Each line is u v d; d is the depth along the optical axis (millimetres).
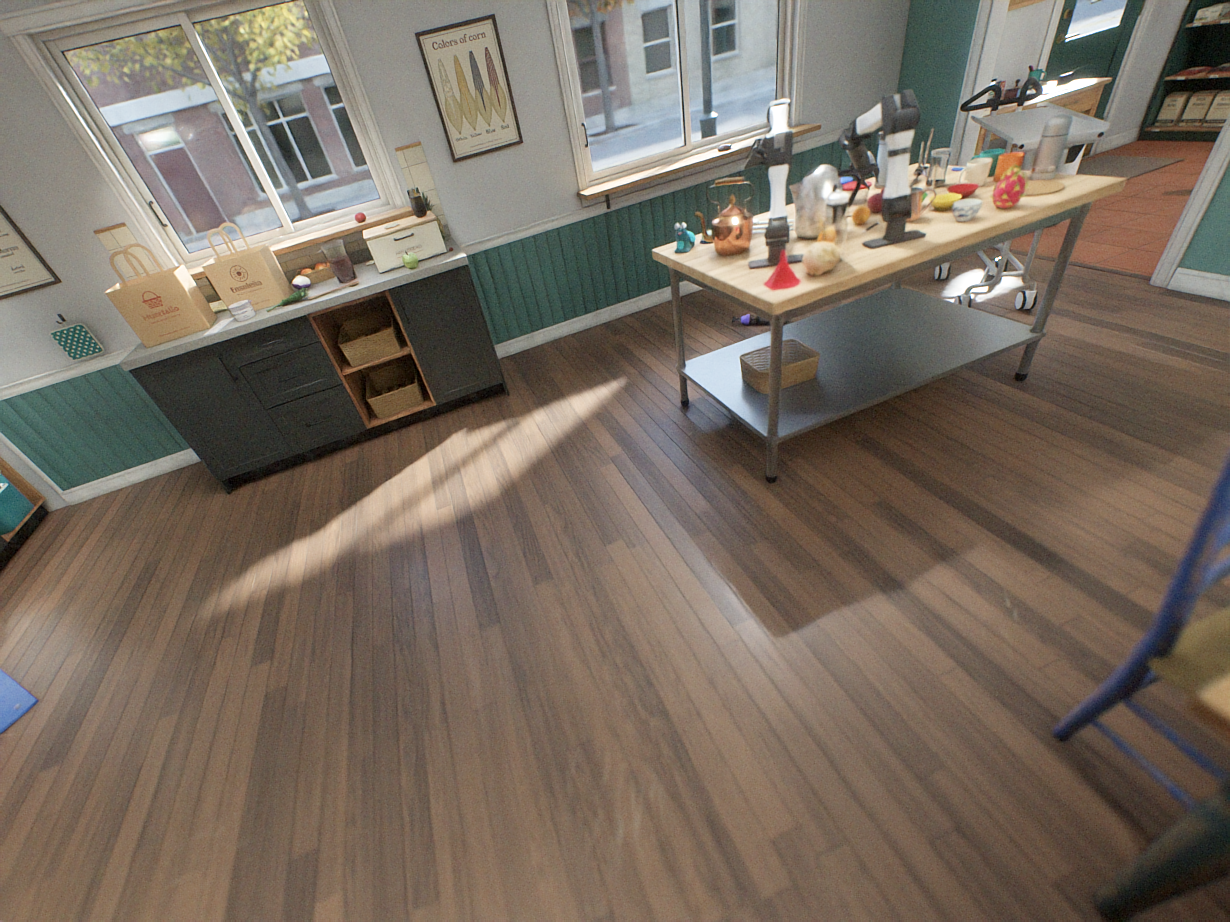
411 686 1802
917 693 1445
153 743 1840
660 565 1993
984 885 1116
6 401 3021
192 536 2835
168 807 1641
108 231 2770
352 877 1380
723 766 1403
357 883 1366
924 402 2429
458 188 3196
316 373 2903
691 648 1694
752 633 1691
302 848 1462
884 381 2212
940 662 1497
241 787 1642
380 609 2118
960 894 1113
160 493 3303
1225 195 2451
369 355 3005
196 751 1778
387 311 3292
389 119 2908
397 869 1372
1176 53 4303
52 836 1646
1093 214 3663
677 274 2349
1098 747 1264
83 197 2674
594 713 1592
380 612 2105
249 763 1702
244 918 1357
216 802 1621
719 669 1619
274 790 1612
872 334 2536
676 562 1988
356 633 2044
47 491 3356
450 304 2939
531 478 2604
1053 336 2624
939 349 2314
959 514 1889
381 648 1960
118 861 1541
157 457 3453
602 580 1995
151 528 2991
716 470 2358
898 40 3576
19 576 2883
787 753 1395
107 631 2364
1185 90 4490
